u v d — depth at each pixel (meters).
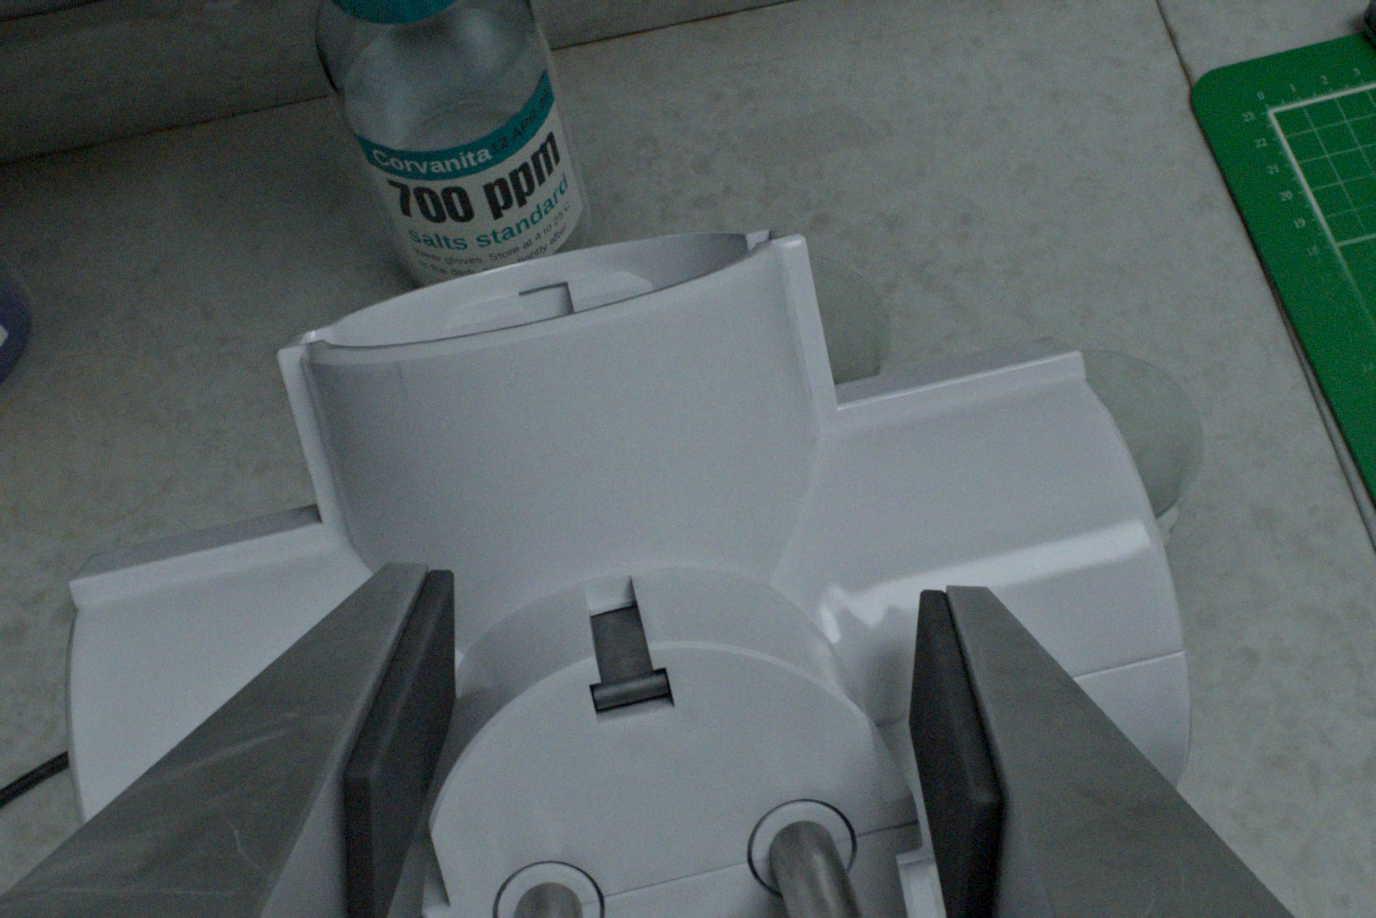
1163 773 0.158
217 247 0.546
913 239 0.526
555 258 0.178
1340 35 0.546
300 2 0.528
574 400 0.139
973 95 0.548
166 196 0.556
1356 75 0.536
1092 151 0.535
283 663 0.118
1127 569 0.150
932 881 0.443
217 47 0.538
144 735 0.146
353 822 0.108
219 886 0.091
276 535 0.157
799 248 0.156
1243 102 0.535
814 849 0.125
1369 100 0.531
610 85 0.561
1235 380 0.497
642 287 0.177
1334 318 0.500
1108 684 0.151
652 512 0.143
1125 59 0.549
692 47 0.565
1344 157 0.523
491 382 0.139
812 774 0.129
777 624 0.136
